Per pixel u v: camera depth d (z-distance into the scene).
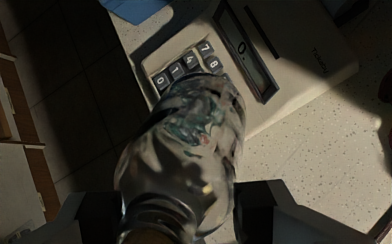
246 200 0.100
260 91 0.426
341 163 0.418
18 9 1.967
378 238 0.396
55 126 1.795
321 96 0.433
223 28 0.450
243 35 0.420
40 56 1.874
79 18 1.795
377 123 0.407
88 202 0.103
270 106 0.422
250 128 0.437
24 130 1.771
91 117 1.714
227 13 0.436
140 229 0.091
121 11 0.495
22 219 1.639
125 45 0.549
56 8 1.860
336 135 0.423
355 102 0.418
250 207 0.097
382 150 0.403
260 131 0.450
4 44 1.947
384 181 0.400
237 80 0.448
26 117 1.825
